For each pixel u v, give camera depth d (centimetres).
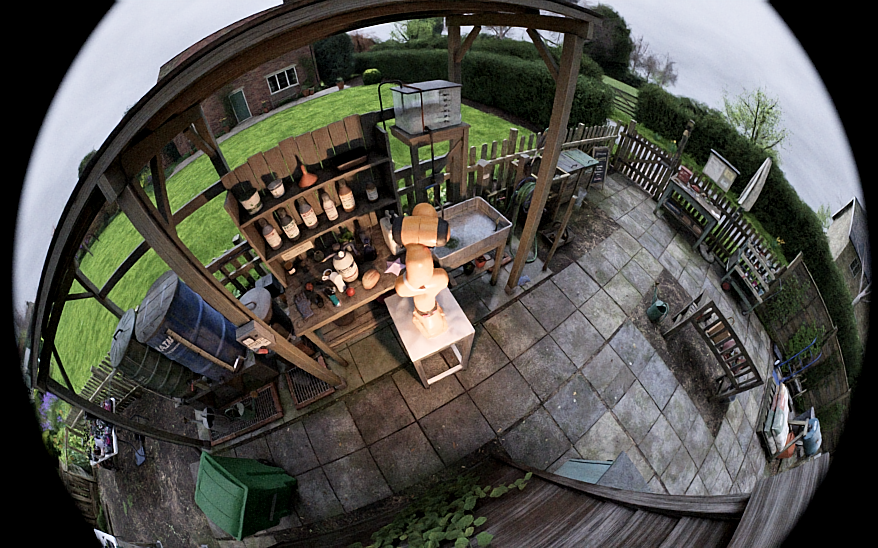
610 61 1299.6
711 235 274.1
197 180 534.5
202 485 73.1
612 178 398.4
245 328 89.6
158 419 144.8
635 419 166.1
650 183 356.9
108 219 549.3
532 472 75.6
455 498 102.6
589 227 311.9
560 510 40.2
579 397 187.2
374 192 153.8
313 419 181.6
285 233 147.8
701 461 116.5
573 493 44.0
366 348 221.9
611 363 201.9
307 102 888.5
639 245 292.2
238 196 111.2
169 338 94.5
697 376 175.6
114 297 258.7
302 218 141.1
